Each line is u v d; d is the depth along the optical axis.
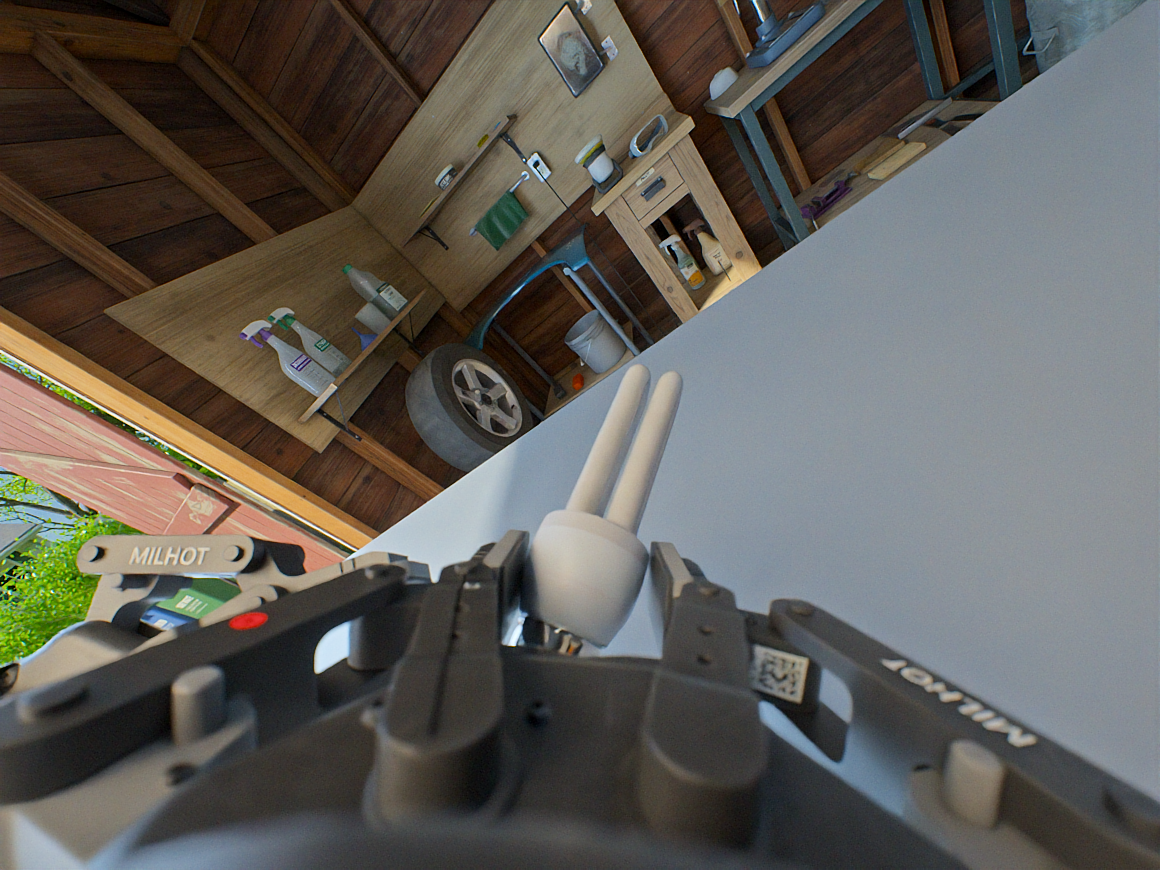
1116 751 0.144
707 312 0.541
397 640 0.091
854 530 0.248
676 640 0.064
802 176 2.022
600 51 1.746
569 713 0.056
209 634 0.066
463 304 2.530
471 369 1.892
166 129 1.684
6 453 1.515
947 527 0.218
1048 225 0.290
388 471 1.722
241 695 0.063
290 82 1.987
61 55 1.405
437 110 1.938
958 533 0.213
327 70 1.950
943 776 0.058
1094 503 0.187
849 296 0.380
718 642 0.065
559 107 1.903
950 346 0.282
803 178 2.027
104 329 1.215
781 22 1.527
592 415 0.575
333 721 0.051
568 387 2.423
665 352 0.549
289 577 0.133
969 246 0.325
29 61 1.396
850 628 0.083
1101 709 0.152
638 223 1.767
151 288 1.281
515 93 1.881
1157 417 0.191
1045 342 0.243
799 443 0.314
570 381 2.462
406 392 1.730
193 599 3.626
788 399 0.350
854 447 0.282
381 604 0.088
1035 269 0.276
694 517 0.337
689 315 2.008
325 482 1.515
